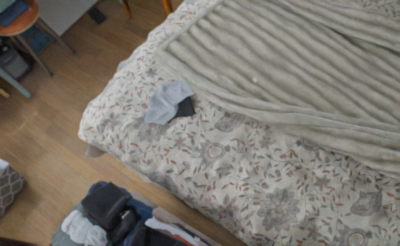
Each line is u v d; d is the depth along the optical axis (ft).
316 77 5.015
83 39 8.454
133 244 3.485
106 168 6.879
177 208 6.530
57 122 7.359
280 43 5.258
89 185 6.709
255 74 4.980
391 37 5.130
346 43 5.259
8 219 6.362
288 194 4.333
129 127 4.684
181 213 6.488
